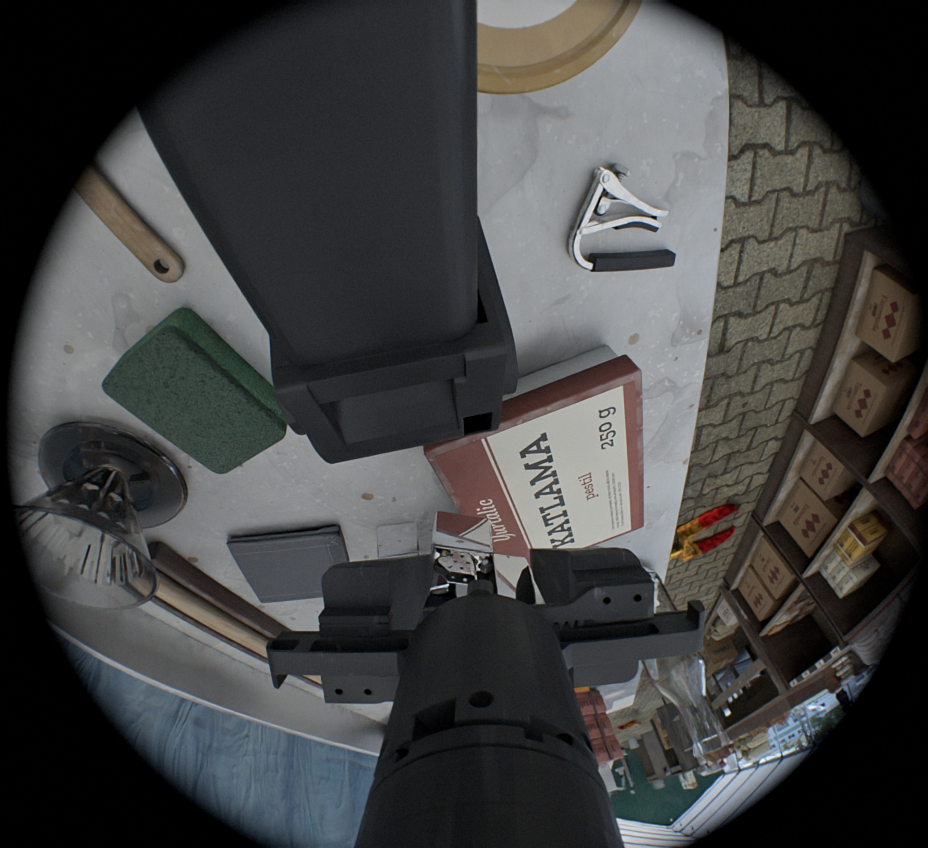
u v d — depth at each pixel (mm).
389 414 124
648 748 10043
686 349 320
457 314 96
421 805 64
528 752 74
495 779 67
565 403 270
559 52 127
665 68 187
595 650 145
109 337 219
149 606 404
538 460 302
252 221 64
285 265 73
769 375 1638
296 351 94
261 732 828
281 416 257
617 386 270
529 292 261
